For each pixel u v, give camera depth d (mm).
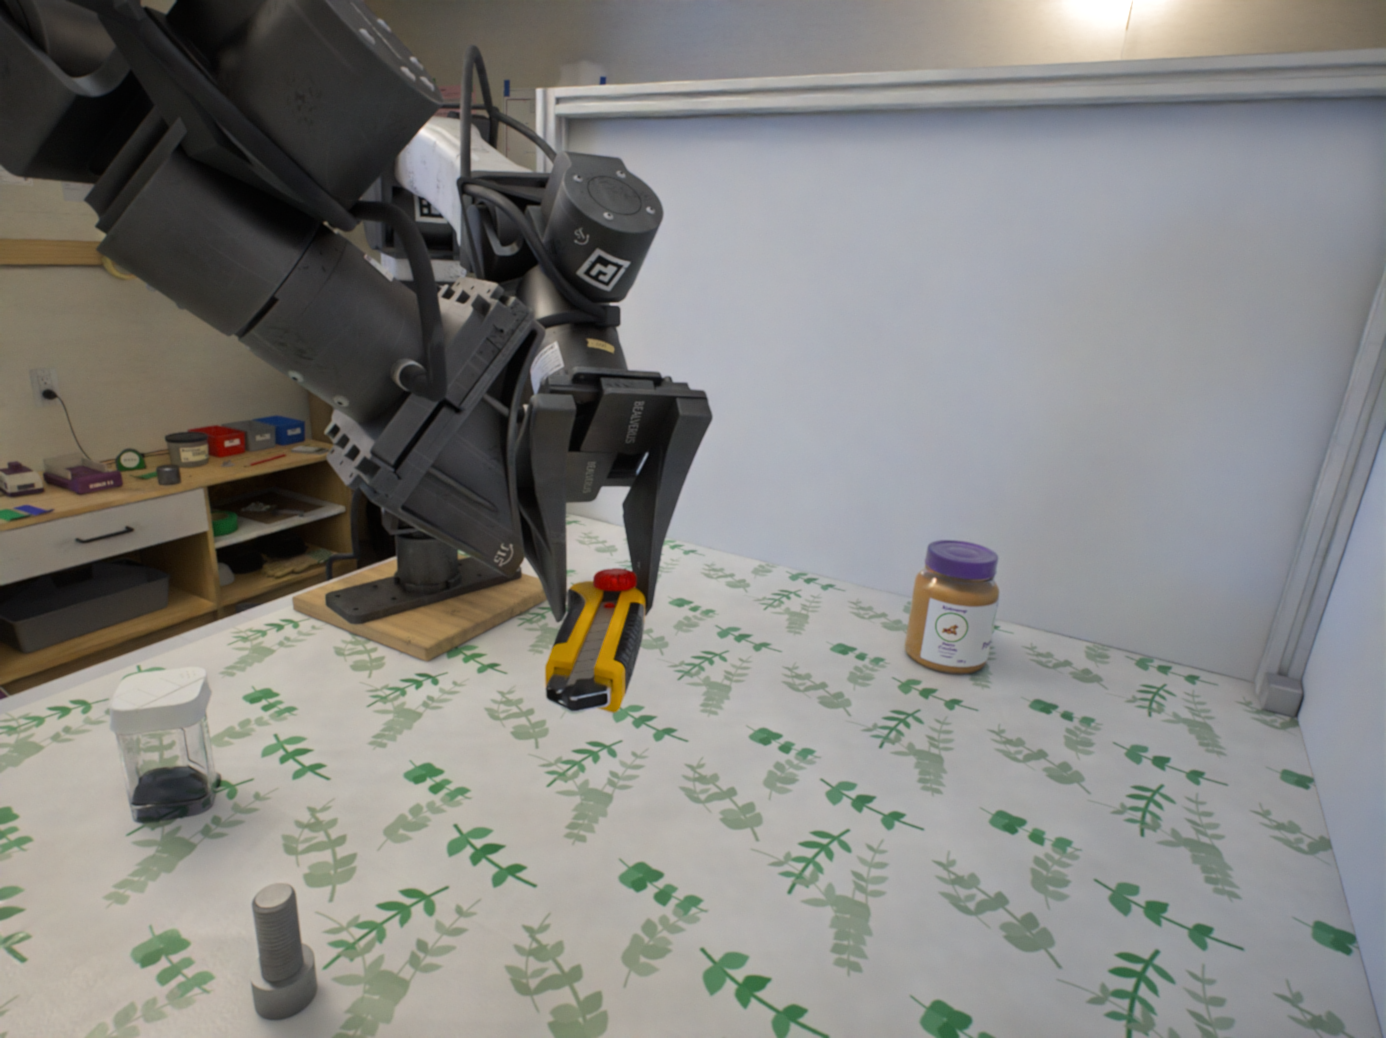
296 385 3229
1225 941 499
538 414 402
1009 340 852
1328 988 470
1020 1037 430
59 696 683
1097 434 833
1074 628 892
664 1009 434
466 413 340
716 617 897
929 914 507
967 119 820
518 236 497
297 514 2911
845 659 820
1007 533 902
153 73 250
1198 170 739
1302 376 739
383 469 313
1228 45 1808
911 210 868
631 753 650
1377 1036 442
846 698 748
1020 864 554
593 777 619
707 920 493
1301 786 656
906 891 524
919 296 886
